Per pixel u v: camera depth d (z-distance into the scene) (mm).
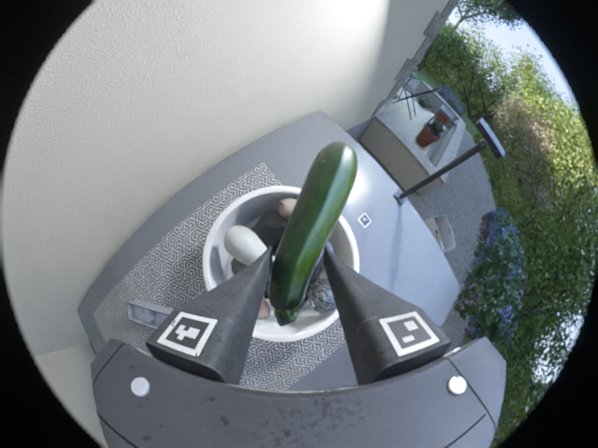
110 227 370
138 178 375
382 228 623
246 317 65
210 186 566
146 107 239
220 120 474
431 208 1870
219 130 510
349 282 83
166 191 532
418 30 419
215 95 374
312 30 320
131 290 405
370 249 592
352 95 872
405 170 1656
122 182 326
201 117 407
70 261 213
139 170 360
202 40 194
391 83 992
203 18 140
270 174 612
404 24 364
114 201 334
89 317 283
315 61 471
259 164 617
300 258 126
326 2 214
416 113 2529
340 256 481
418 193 1856
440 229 1626
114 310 353
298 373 433
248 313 69
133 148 291
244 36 248
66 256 189
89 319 279
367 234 606
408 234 637
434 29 397
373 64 652
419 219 669
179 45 169
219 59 275
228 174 589
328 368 451
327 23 306
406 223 649
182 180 564
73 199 173
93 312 304
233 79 364
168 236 493
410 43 544
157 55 152
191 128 413
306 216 134
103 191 273
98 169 220
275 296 122
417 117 2481
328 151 153
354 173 153
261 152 633
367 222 619
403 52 626
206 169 629
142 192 428
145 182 413
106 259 418
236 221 458
